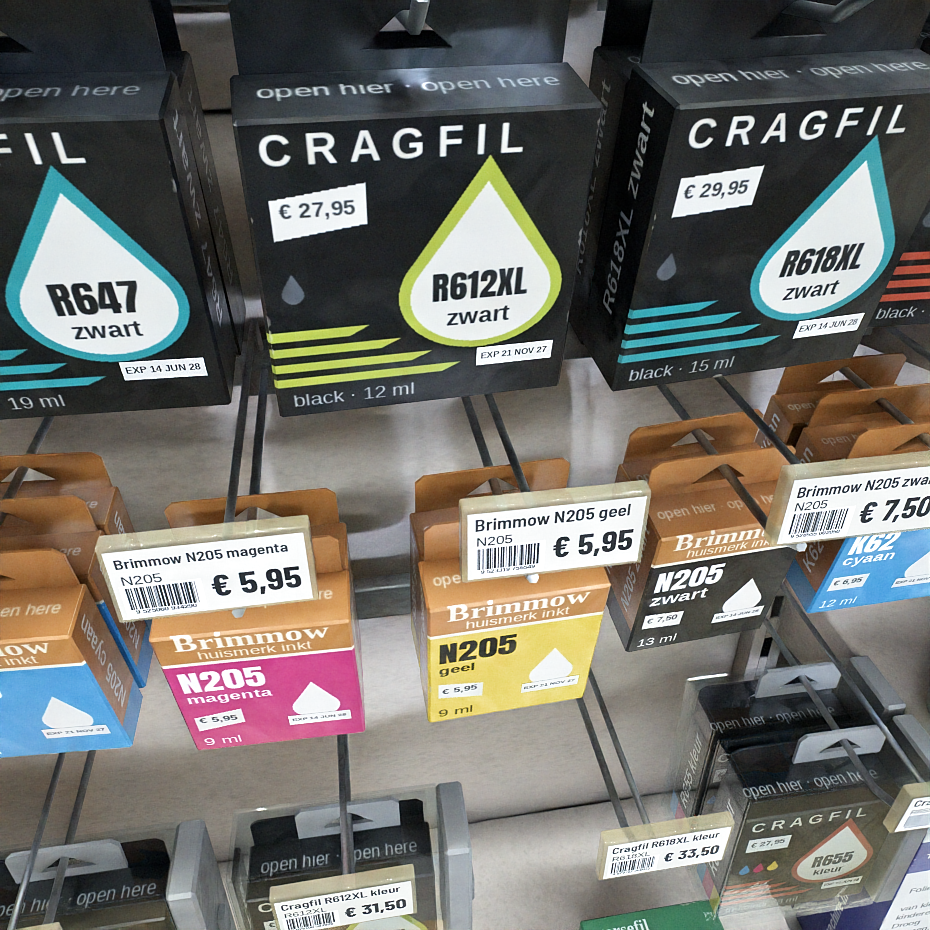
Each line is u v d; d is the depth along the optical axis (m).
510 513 0.272
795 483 0.285
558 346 0.316
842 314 0.329
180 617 0.349
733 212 0.280
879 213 0.297
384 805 0.476
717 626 0.462
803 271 0.307
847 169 0.279
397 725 0.756
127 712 0.405
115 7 0.249
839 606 0.485
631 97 0.274
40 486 0.420
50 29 0.251
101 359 0.297
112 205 0.257
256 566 0.267
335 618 0.350
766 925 0.759
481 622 0.367
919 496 0.299
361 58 0.259
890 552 0.454
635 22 0.303
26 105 0.242
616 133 0.296
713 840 0.401
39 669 0.356
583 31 0.468
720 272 0.297
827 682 0.568
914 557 0.462
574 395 0.596
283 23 0.247
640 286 0.292
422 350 0.303
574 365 0.583
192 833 0.484
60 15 0.248
